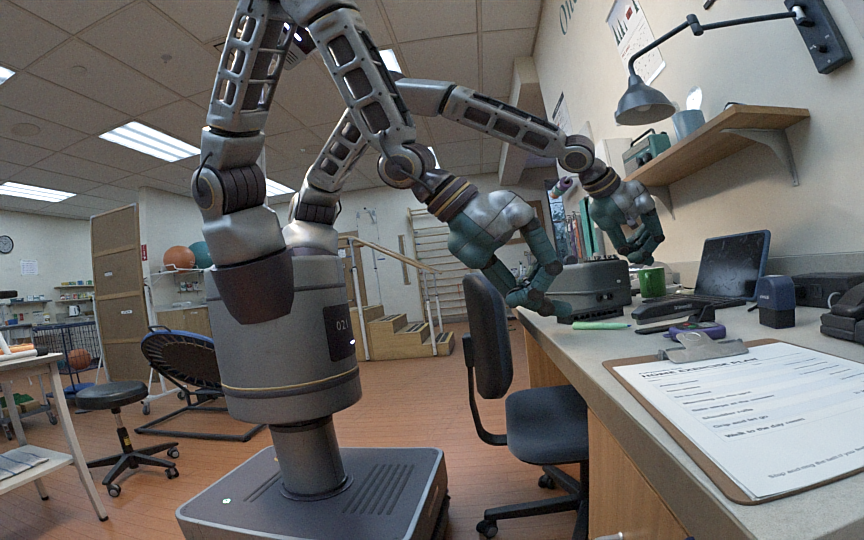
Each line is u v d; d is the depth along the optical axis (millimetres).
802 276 551
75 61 1773
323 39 506
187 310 4760
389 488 927
